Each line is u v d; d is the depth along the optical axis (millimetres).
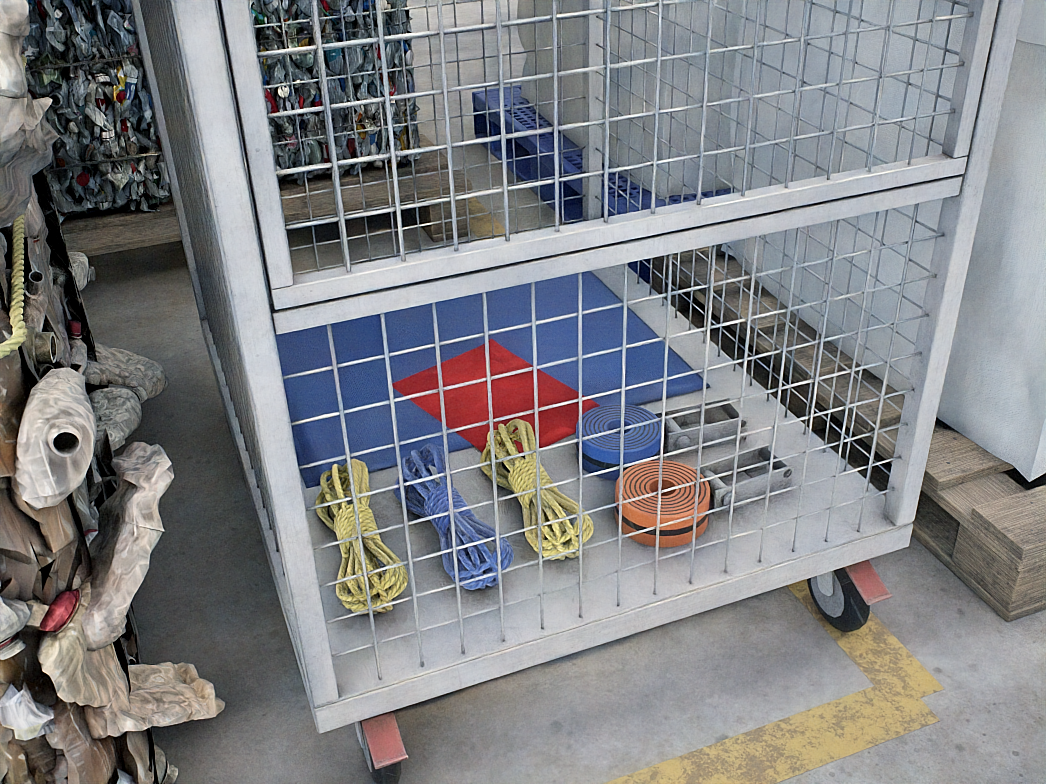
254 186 862
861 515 1378
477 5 4791
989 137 1125
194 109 820
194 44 793
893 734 1351
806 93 1800
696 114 2383
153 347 2250
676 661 1466
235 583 1626
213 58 802
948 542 1628
